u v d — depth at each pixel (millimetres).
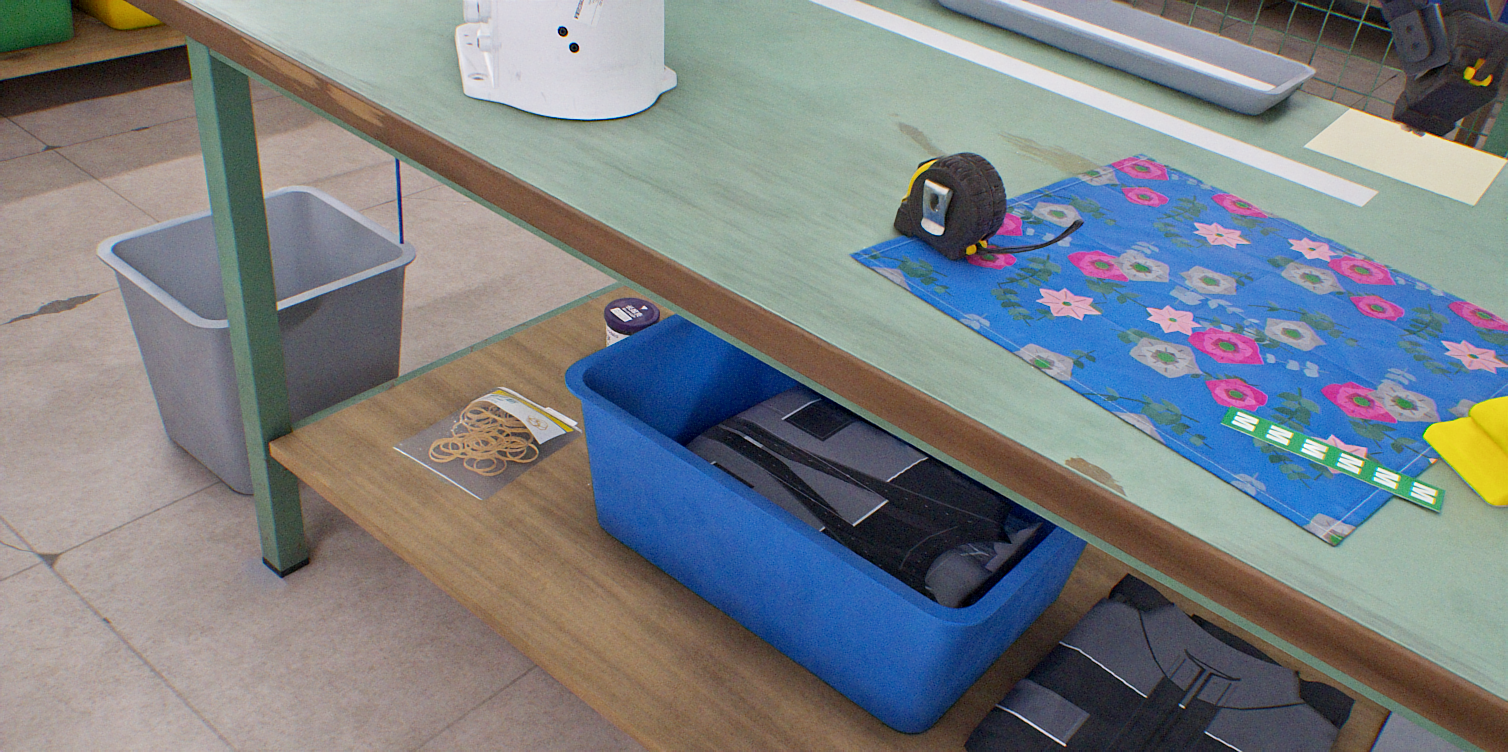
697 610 1343
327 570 1625
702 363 1499
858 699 1251
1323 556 678
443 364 1690
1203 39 1362
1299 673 1383
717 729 1214
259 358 1420
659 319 1686
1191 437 754
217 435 1666
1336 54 4152
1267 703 1294
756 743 1206
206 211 1745
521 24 997
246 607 1555
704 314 849
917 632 1138
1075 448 732
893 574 1284
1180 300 899
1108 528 706
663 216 906
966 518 1377
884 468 1430
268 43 1075
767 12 1320
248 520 1682
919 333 817
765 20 1298
